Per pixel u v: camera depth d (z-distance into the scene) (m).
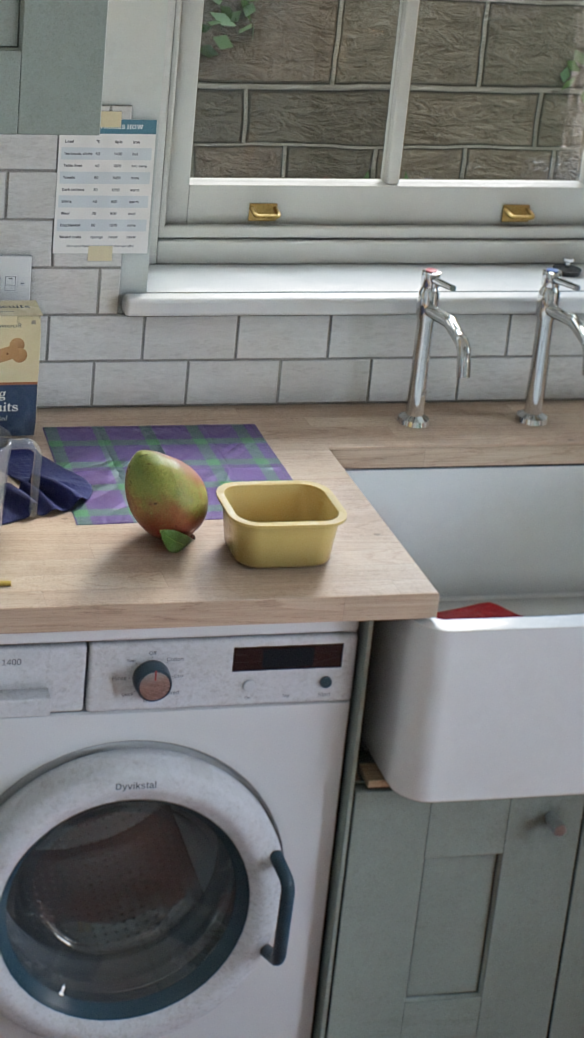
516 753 2.310
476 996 2.491
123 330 2.735
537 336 2.771
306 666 2.304
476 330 2.838
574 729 2.314
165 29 2.617
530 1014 2.515
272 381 2.803
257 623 2.217
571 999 2.519
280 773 2.351
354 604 2.233
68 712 2.274
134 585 2.225
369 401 2.843
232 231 2.879
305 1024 2.479
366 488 2.703
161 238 2.867
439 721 2.276
